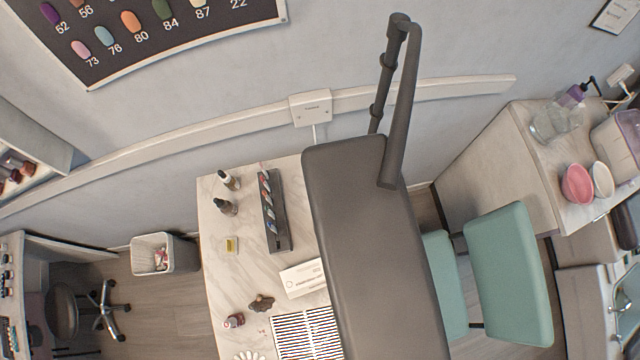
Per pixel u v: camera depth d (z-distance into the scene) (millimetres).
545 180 584
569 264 1096
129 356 1093
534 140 615
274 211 583
